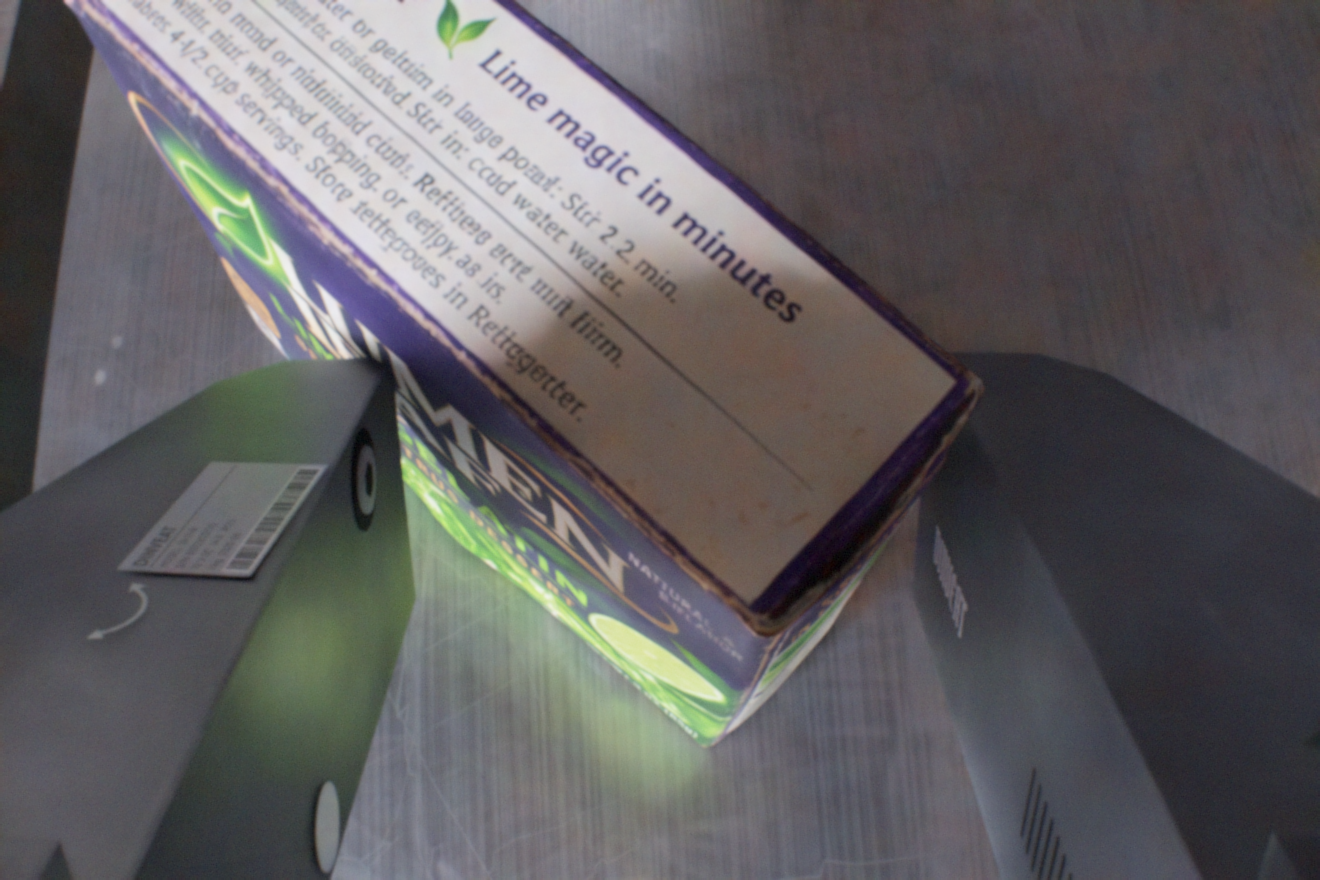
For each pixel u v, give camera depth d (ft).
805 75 0.636
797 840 0.507
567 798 0.511
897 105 0.631
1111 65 0.645
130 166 0.611
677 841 0.506
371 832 0.504
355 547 0.330
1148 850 0.199
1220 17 0.660
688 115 0.626
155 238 0.597
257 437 0.328
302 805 0.272
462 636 0.533
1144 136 0.630
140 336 0.579
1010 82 0.639
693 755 0.518
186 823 0.203
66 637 0.241
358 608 0.332
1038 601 0.267
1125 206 0.615
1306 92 0.645
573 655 0.532
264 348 0.578
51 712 0.218
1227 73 0.647
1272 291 0.600
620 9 0.649
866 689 0.529
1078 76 0.642
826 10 0.652
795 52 0.641
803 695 0.528
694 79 0.634
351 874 0.497
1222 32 0.657
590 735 0.520
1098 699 0.227
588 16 0.647
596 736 0.520
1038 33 0.651
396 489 0.384
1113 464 0.307
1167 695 0.219
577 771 0.515
